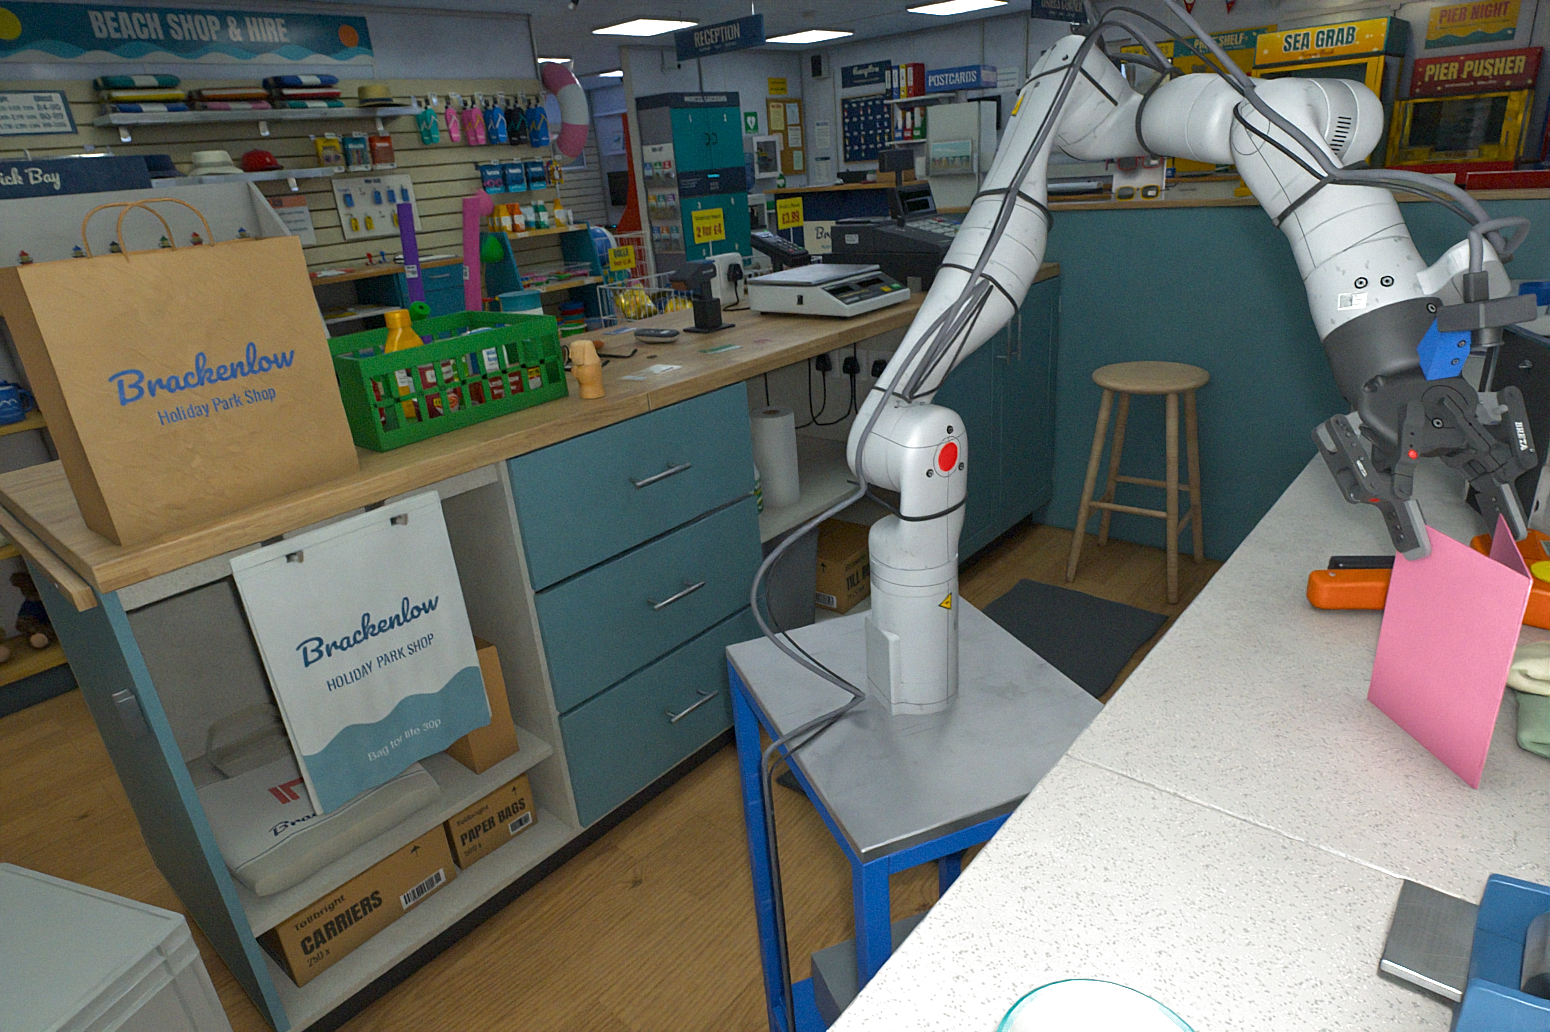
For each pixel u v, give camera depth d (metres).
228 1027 1.272
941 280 0.897
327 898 1.469
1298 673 0.696
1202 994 0.446
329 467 1.308
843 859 1.782
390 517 1.304
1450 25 6.080
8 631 2.757
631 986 1.543
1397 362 0.596
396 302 5.188
